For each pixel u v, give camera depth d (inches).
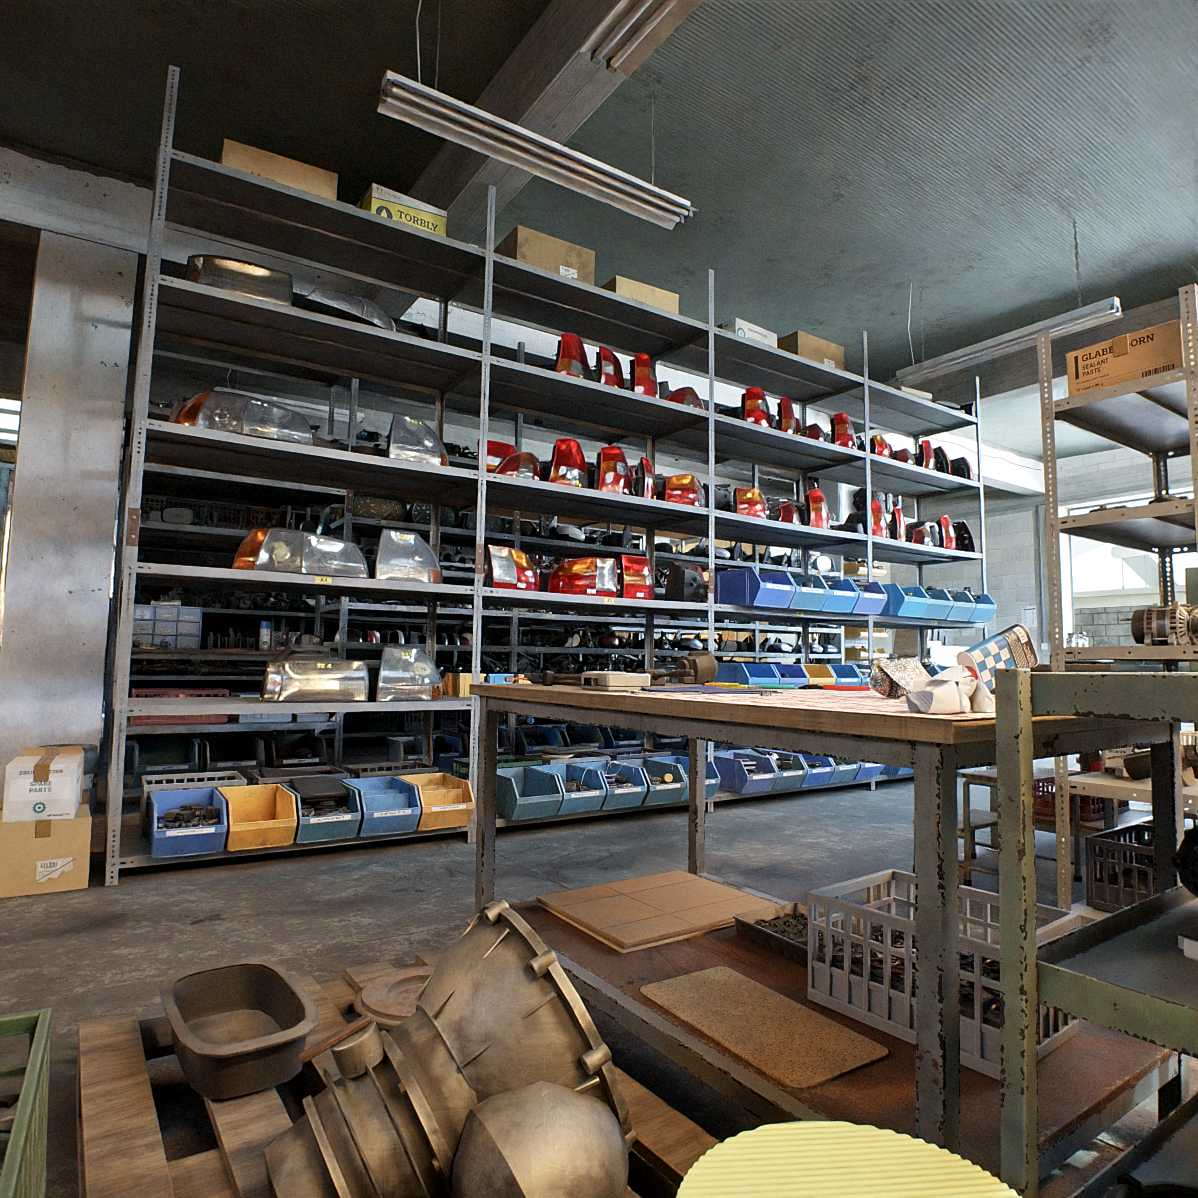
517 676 167.53
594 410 183.02
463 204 159.97
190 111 156.14
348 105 153.96
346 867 123.47
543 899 82.24
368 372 160.11
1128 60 133.14
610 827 157.35
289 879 115.94
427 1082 35.48
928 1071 37.33
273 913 100.22
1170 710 29.89
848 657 309.74
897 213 186.68
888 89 144.39
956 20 126.90
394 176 178.43
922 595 217.21
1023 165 165.16
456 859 129.99
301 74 145.19
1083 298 226.71
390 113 118.51
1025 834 33.41
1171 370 84.34
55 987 75.40
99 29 133.73
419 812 131.79
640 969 65.97
